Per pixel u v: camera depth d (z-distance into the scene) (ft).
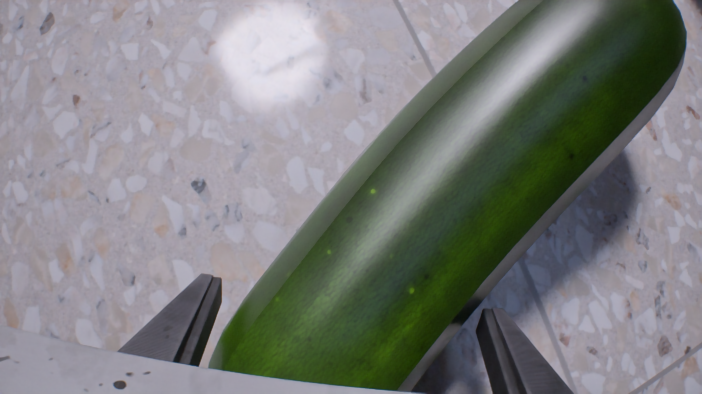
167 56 0.476
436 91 0.352
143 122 0.456
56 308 0.405
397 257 0.305
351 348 0.290
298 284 0.306
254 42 0.487
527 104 0.322
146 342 0.272
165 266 0.425
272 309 0.303
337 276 0.302
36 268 0.412
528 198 0.325
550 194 0.331
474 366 0.427
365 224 0.314
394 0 0.515
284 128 0.467
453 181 0.317
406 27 0.507
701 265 0.472
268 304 0.305
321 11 0.503
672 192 0.490
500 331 0.338
